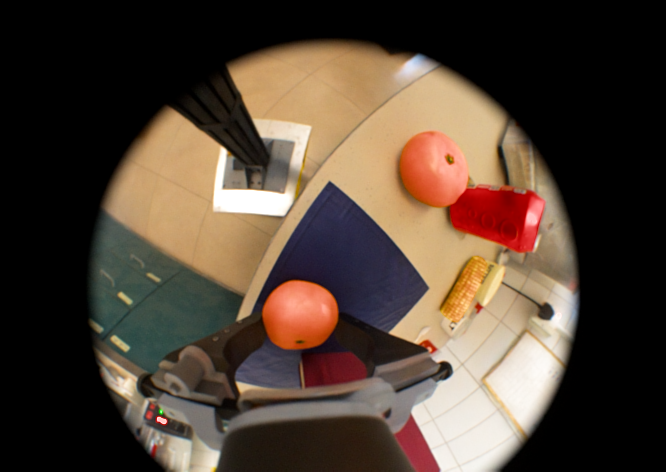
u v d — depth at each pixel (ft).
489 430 0.404
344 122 1.840
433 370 0.186
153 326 1.027
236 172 1.026
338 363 0.618
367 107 1.639
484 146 0.251
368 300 0.541
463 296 0.586
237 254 2.853
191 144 1.178
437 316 0.811
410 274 0.530
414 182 0.262
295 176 1.262
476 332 1.020
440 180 0.220
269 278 0.396
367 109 1.672
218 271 2.892
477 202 0.267
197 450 0.844
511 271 0.825
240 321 0.299
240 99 0.228
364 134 0.242
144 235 1.606
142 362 0.633
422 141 0.185
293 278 0.417
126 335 0.585
